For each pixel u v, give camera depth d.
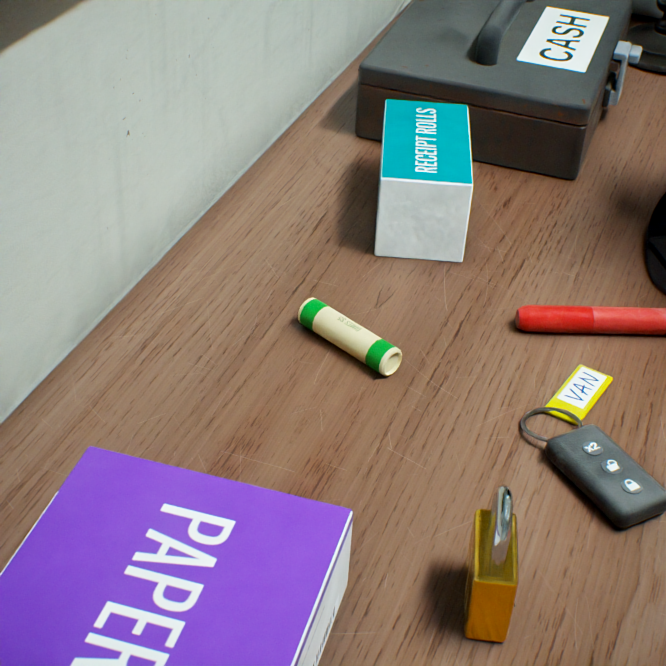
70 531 0.508
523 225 0.835
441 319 0.736
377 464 0.626
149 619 0.472
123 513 0.518
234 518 0.519
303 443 0.636
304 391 0.672
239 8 0.803
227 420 0.648
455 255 0.788
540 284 0.774
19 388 0.654
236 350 0.700
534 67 0.908
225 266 0.773
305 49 0.944
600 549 0.583
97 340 0.701
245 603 0.481
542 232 0.828
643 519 0.596
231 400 0.663
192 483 0.536
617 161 0.922
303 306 0.713
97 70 0.645
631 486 0.600
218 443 0.633
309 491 0.606
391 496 0.606
